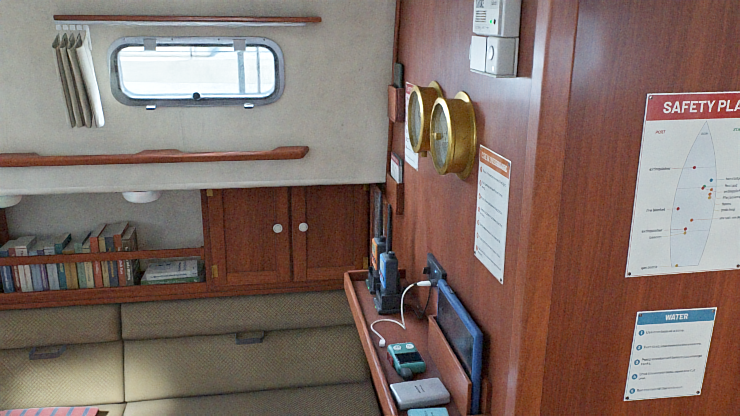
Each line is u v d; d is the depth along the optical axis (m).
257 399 2.382
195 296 2.382
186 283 2.370
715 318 1.117
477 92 1.177
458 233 1.327
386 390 1.244
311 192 2.336
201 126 1.847
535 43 0.896
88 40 1.599
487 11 1.010
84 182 1.867
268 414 2.291
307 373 2.452
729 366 1.152
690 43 0.964
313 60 1.811
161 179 1.902
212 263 2.345
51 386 2.300
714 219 1.057
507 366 1.084
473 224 1.230
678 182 1.026
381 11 1.779
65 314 2.300
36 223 2.481
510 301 1.059
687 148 1.012
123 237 2.330
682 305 1.097
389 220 1.609
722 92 0.994
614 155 0.995
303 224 2.357
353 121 1.916
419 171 1.634
